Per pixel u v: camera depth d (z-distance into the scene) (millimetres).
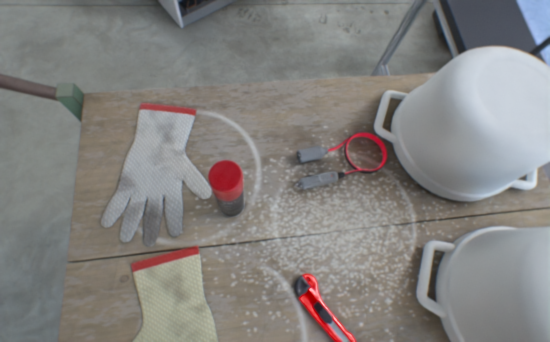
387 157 571
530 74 463
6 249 1302
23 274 1274
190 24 1790
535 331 348
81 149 534
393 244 515
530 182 554
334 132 581
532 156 423
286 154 558
